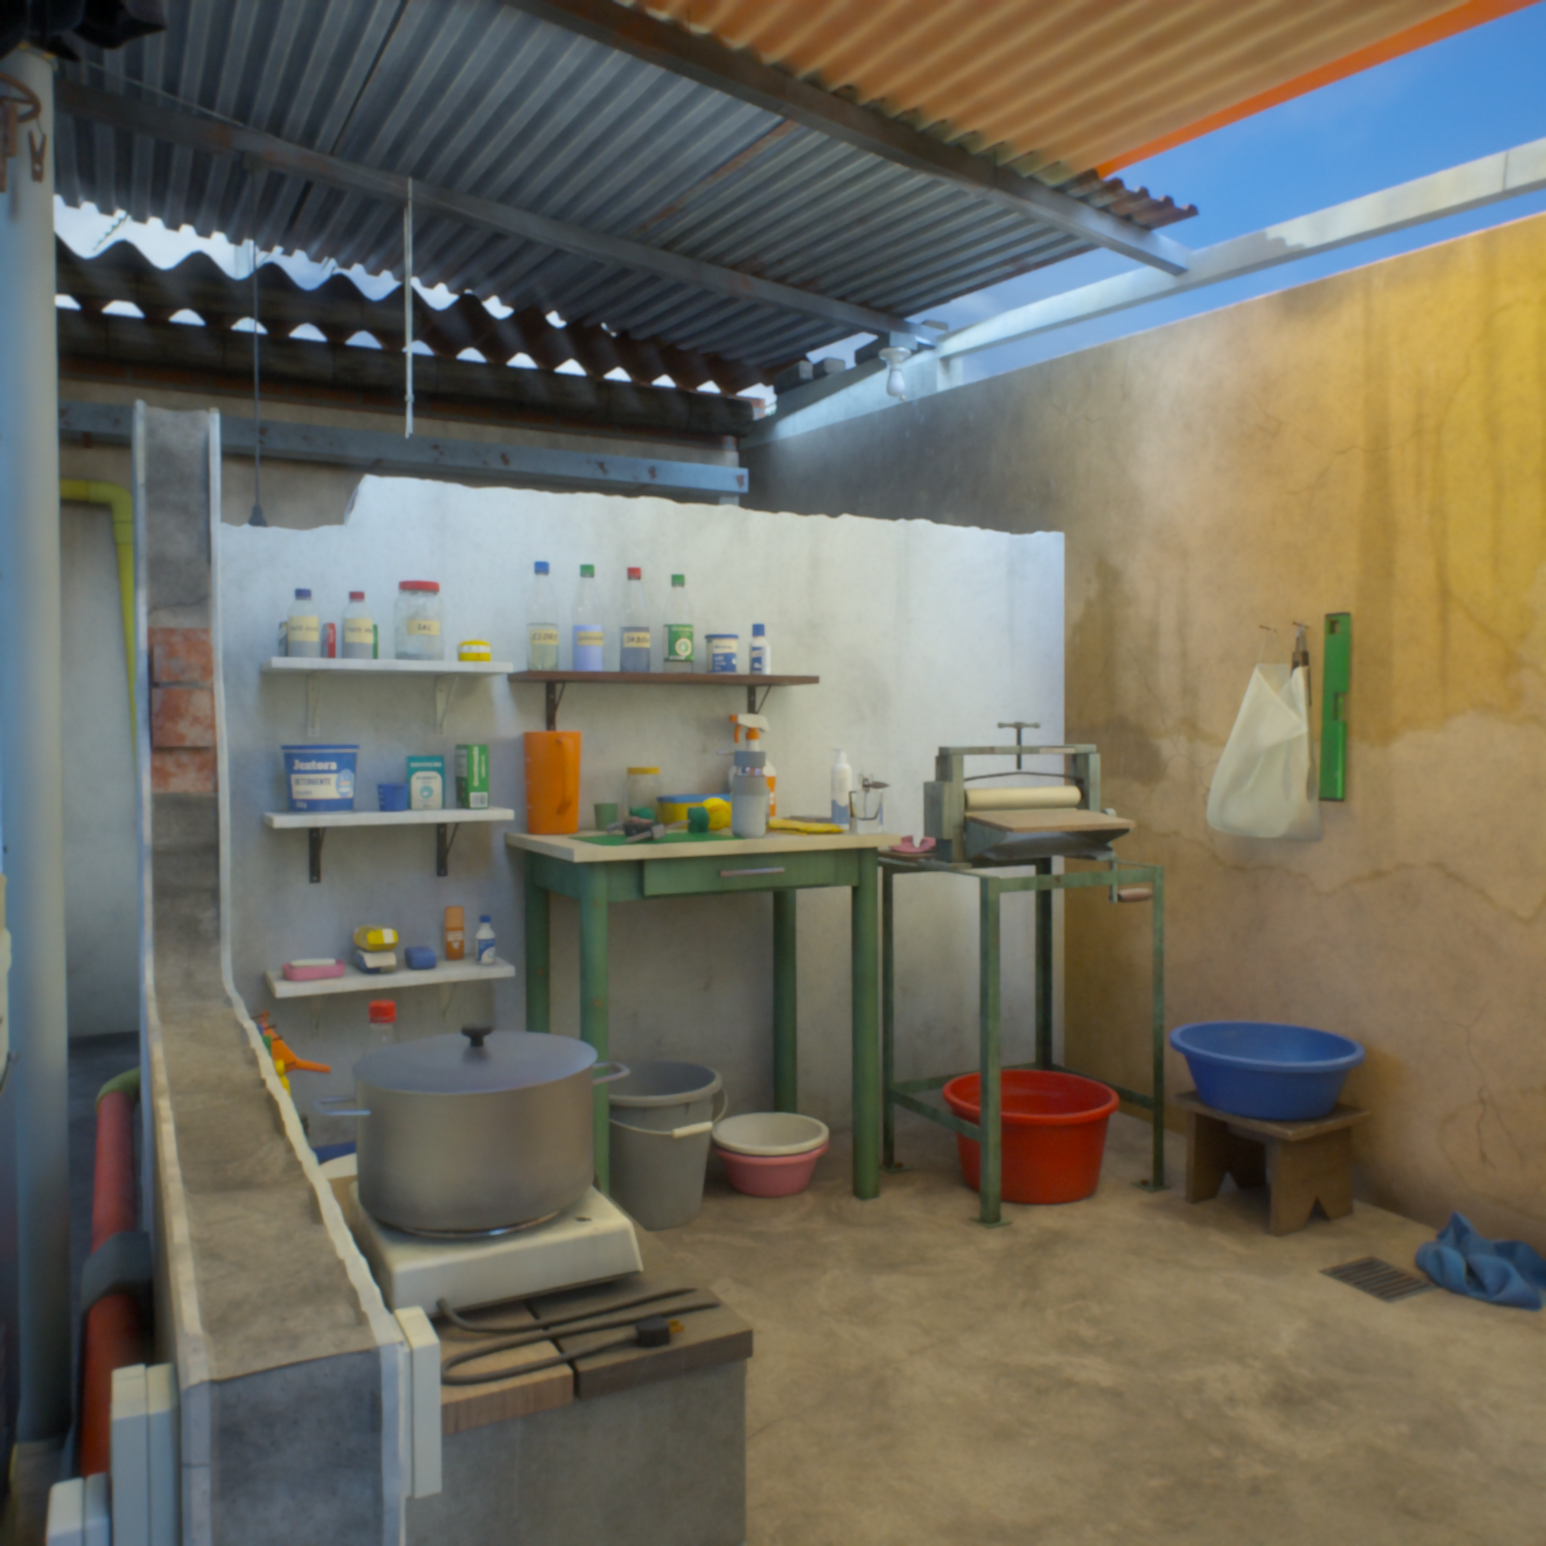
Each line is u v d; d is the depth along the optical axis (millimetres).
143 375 4328
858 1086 2711
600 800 2897
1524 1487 1662
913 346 3939
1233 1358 2010
